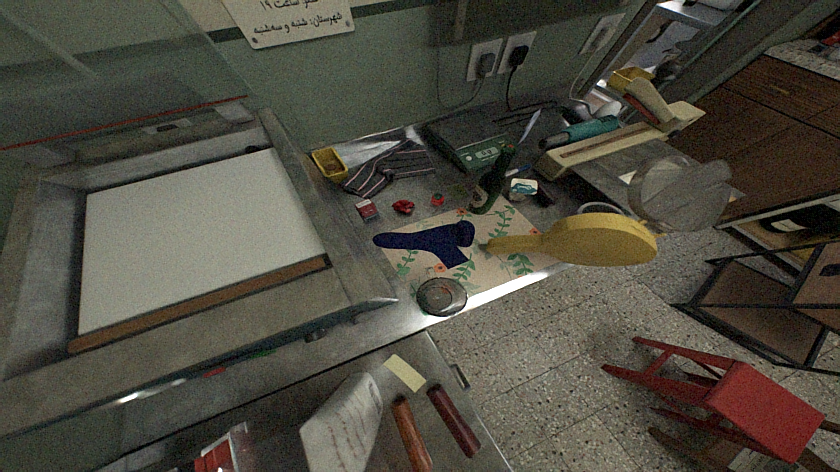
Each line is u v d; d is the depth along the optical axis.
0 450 0.265
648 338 1.188
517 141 0.645
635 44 2.143
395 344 0.405
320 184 0.346
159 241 0.275
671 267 1.366
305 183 0.268
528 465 0.966
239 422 0.356
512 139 0.649
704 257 1.393
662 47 1.826
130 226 0.286
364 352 0.400
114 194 0.310
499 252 0.454
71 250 0.267
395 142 0.651
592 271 1.362
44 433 0.296
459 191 0.554
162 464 0.311
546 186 0.567
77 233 0.282
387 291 0.325
